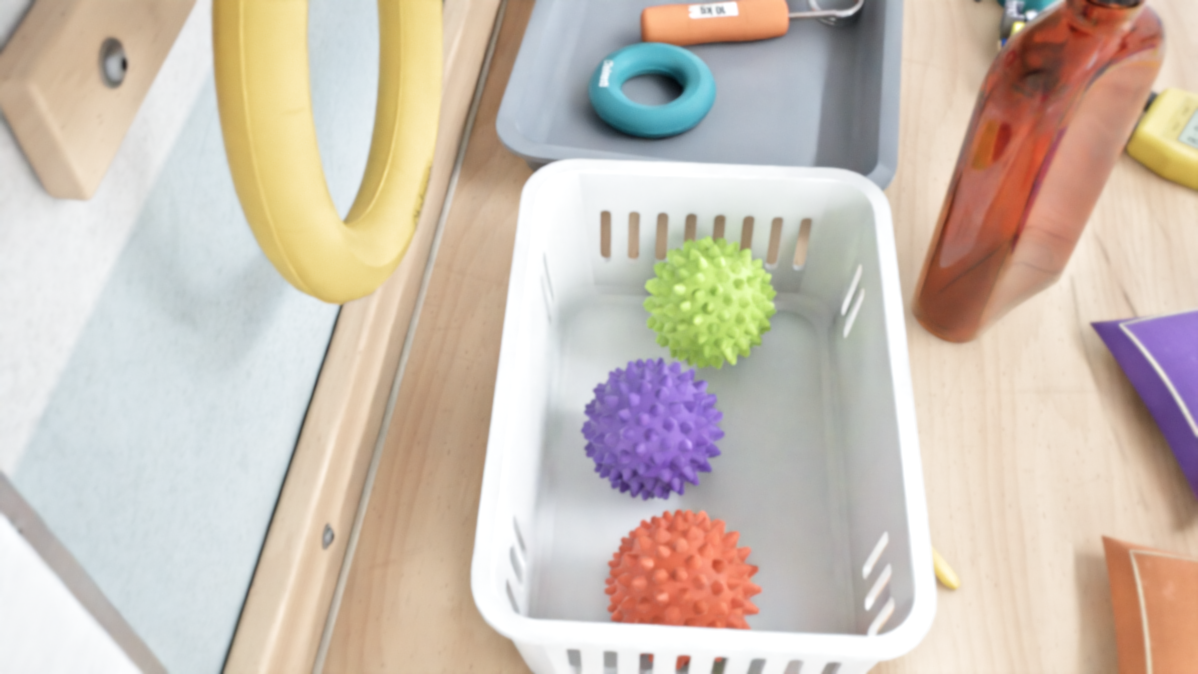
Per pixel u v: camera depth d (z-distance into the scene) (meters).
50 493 0.307
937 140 0.685
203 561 0.413
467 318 0.608
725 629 0.417
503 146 0.684
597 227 0.579
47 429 0.303
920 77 0.718
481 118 0.698
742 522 0.533
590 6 0.756
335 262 0.340
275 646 0.444
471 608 0.512
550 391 0.569
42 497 0.304
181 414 0.384
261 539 0.469
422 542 0.532
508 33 0.745
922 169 0.671
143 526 0.364
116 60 0.287
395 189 0.412
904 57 0.729
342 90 0.515
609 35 0.739
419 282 0.616
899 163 0.674
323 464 0.488
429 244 0.630
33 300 0.291
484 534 0.440
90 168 0.286
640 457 0.500
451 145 0.658
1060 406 0.573
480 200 0.658
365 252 0.364
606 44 0.734
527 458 0.504
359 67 0.536
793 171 0.552
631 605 0.459
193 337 0.387
